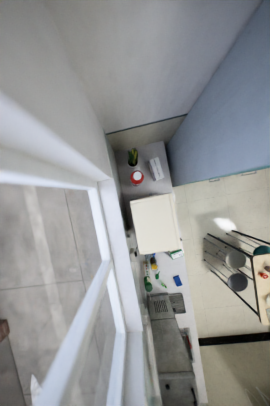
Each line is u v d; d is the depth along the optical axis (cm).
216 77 43.6
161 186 101.3
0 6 12.4
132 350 59.3
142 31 29.6
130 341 63.2
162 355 66.0
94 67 35.7
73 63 33.7
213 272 178.8
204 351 176.4
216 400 134.0
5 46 12.1
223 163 48.3
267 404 124.5
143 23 28.2
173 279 104.8
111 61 34.9
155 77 42.5
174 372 59.1
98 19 26.2
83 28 27.2
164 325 80.7
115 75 39.2
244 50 32.8
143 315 79.7
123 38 30.3
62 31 27.0
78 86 35.8
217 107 45.7
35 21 18.7
